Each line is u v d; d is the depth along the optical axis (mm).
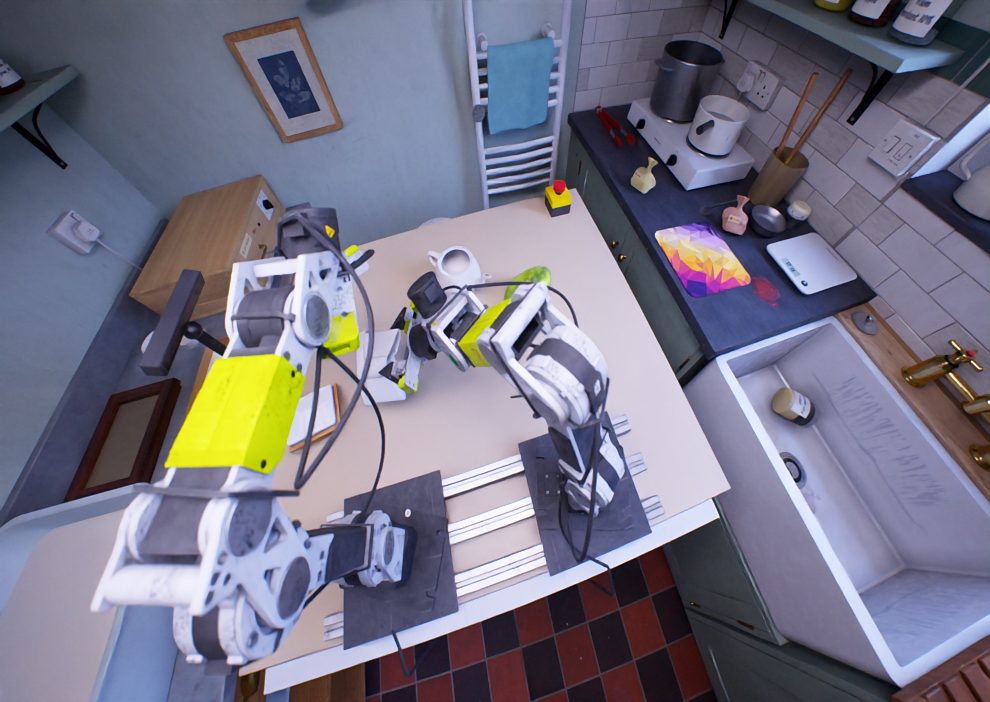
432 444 620
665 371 671
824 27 620
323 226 312
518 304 300
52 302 737
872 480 711
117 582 151
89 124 844
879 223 716
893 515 676
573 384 269
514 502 534
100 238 875
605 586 1180
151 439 710
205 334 481
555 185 884
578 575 500
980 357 584
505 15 956
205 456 188
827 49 749
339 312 328
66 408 715
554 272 825
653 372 672
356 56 933
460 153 1285
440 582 473
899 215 675
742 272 798
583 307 766
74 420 726
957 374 583
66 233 769
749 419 648
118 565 157
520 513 524
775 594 640
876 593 623
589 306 766
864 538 700
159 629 508
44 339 710
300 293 249
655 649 1072
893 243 696
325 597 495
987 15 502
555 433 344
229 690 516
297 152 1093
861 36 573
